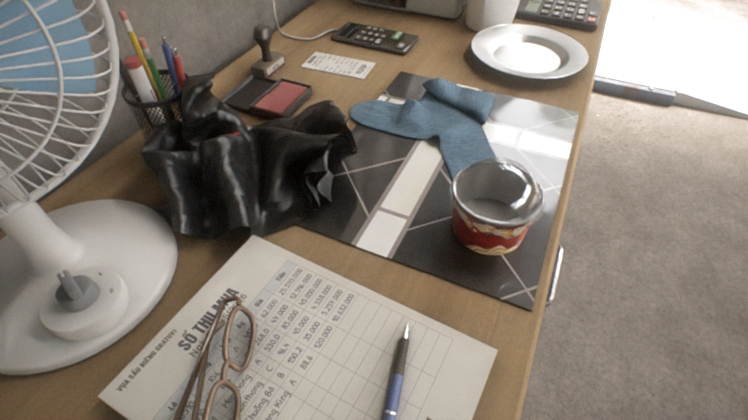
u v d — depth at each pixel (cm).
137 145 61.4
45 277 41.4
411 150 60.0
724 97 197.8
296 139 48.2
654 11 271.4
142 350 38.8
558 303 128.9
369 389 36.3
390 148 60.4
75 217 48.4
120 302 40.4
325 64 76.7
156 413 35.1
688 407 108.5
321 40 83.3
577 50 76.3
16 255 44.1
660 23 245.4
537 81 72.9
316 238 49.6
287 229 50.6
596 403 109.2
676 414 107.4
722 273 136.1
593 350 118.8
